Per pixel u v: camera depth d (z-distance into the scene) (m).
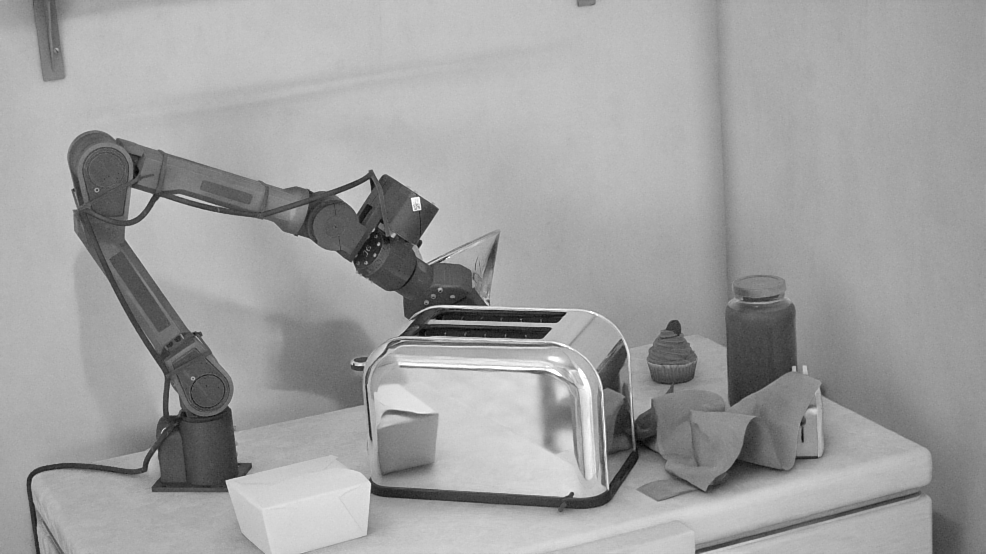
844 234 2.551
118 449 2.541
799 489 2.215
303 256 2.586
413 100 2.599
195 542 2.172
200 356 2.264
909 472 2.272
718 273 2.850
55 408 2.495
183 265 2.522
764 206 2.725
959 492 2.413
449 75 2.612
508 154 2.673
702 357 2.653
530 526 2.148
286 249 2.574
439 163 2.634
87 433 2.520
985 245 2.278
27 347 2.463
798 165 2.625
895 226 2.440
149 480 2.362
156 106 2.462
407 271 2.350
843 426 2.369
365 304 2.636
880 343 2.518
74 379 2.497
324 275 2.603
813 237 2.622
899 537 2.292
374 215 2.319
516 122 2.667
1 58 2.371
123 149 2.182
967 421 2.372
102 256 2.189
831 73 2.512
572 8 2.663
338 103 2.558
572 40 2.673
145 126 2.462
